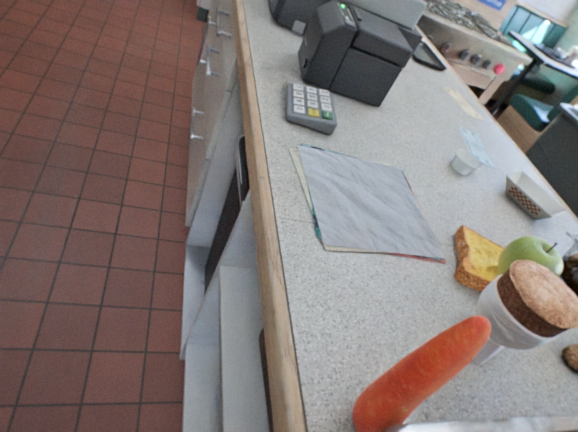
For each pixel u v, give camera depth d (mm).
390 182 711
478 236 664
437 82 1234
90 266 1360
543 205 868
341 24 780
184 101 2236
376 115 894
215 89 1310
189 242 1555
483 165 933
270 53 902
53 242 1368
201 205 1415
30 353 1117
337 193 627
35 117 1726
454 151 924
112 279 1359
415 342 486
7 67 1872
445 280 590
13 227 1349
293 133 706
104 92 2021
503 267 585
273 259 489
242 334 827
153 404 1149
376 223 612
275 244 508
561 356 573
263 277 495
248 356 800
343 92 881
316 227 555
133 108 2022
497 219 780
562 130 1807
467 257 610
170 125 2043
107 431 1063
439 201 741
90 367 1151
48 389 1076
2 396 1028
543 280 445
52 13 2330
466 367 490
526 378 517
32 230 1368
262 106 729
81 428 1046
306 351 420
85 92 1964
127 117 1958
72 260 1350
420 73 1230
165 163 1841
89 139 1760
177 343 1295
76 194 1537
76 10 2455
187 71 2467
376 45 810
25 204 1425
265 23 1016
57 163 1603
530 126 3250
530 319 427
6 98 1737
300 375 399
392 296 525
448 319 536
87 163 1663
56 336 1172
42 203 1454
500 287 458
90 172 1637
